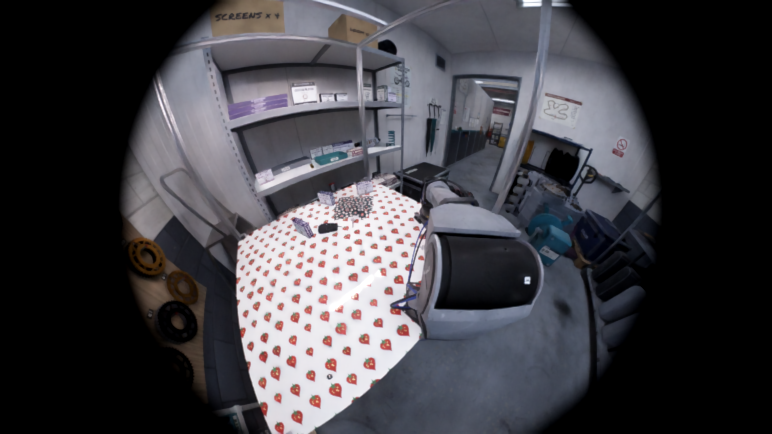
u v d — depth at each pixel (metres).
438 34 1.185
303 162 0.974
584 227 1.038
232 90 0.478
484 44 1.167
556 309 0.709
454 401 0.412
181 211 0.467
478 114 3.866
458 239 0.088
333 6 0.227
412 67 1.408
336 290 0.436
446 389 0.486
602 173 0.872
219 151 0.593
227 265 0.867
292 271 0.480
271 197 1.054
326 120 1.118
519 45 0.886
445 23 0.920
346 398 0.177
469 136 3.998
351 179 1.654
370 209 0.823
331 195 0.824
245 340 0.233
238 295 0.348
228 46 0.222
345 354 0.272
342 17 0.482
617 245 0.536
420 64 1.458
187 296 0.305
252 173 0.853
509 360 0.539
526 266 0.064
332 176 1.451
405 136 1.970
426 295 0.082
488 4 0.464
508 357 0.559
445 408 0.385
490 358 0.593
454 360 0.638
